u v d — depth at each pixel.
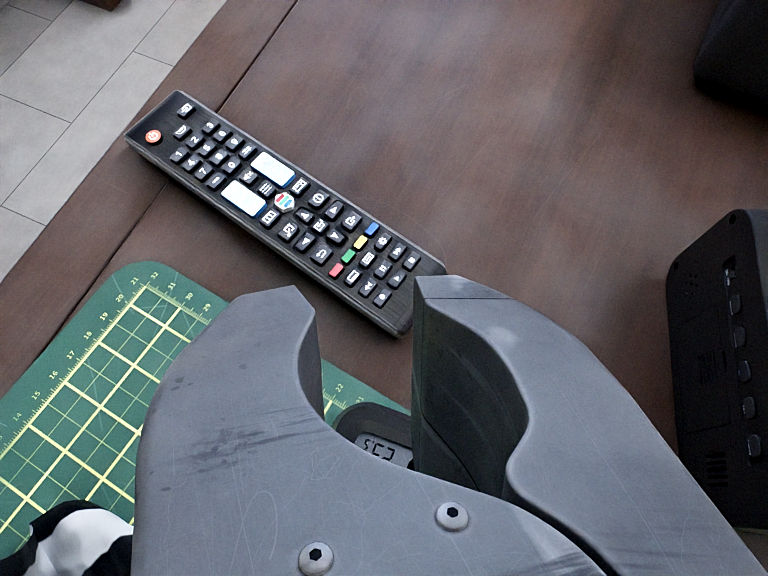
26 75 1.550
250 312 0.115
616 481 0.065
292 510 0.062
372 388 0.272
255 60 0.363
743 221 0.227
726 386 0.224
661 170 0.321
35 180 1.406
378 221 0.288
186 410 0.078
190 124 0.315
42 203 1.378
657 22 0.369
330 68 0.358
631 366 0.274
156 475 0.067
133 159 0.332
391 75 0.355
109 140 1.454
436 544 0.058
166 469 0.067
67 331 0.284
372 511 0.061
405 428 0.214
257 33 0.372
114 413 0.267
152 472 0.067
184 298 0.291
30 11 1.652
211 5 1.652
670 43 0.361
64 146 1.449
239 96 0.350
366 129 0.338
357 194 0.319
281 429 0.073
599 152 0.327
